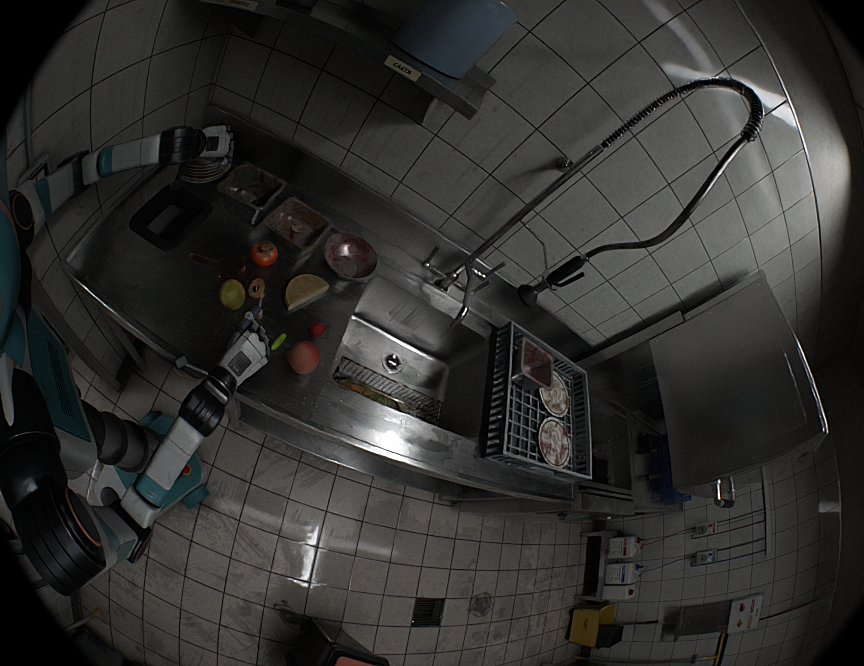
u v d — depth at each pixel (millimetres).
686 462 765
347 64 591
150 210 549
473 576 1519
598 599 1646
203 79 518
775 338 634
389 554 1335
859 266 509
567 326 1287
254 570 909
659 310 1140
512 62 561
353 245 930
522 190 863
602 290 1121
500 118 695
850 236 462
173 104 472
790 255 714
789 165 470
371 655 688
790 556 723
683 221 381
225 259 654
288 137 777
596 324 1280
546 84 593
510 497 1252
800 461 578
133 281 471
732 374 748
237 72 562
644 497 1434
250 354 499
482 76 596
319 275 840
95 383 735
